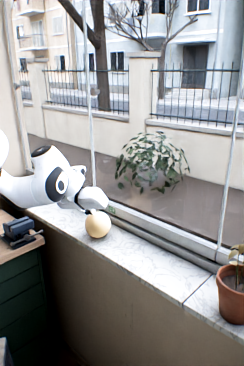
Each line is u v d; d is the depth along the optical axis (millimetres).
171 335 1022
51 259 1540
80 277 1371
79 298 1439
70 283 1462
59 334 1762
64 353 1736
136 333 1172
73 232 1159
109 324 1304
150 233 1093
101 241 1096
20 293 1291
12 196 835
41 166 830
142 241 1093
